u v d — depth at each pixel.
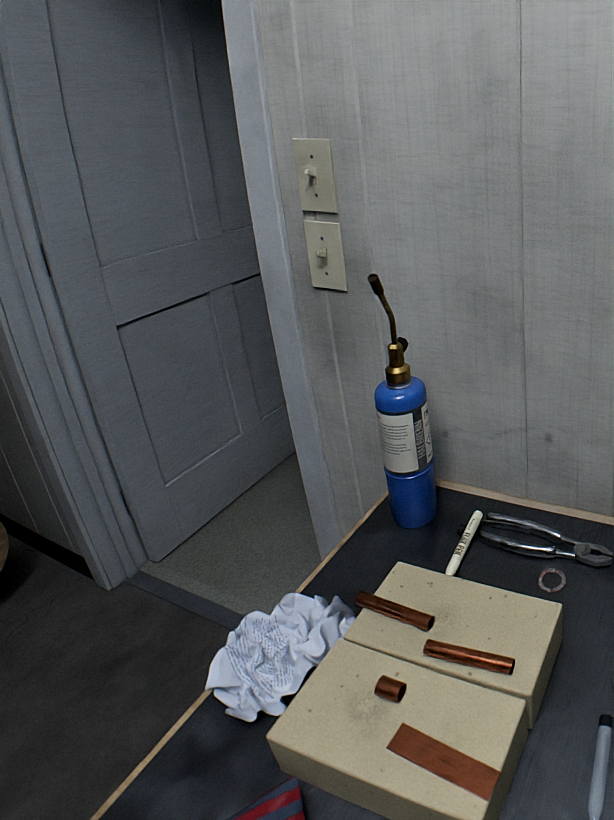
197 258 1.607
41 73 1.117
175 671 1.210
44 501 1.371
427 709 0.476
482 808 0.399
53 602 1.334
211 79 1.597
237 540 1.650
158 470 1.517
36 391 1.204
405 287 0.794
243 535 1.673
